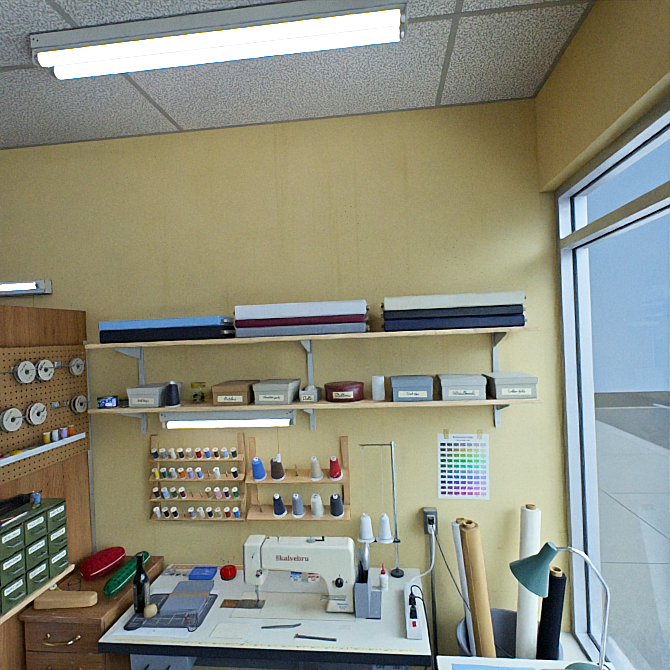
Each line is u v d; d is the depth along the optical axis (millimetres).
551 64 1744
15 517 1550
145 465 2219
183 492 2134
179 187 2186
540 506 2009
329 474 2043
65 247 2257
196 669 2198
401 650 1521
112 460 2238
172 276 2194
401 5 1326
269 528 2151
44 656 1744
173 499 2147
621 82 1286
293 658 1546
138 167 2209
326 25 1344
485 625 1643
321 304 1874
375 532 2094
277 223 2133
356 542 2104
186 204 2183
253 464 2035
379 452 2088
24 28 1429
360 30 1428
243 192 2151
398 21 1329
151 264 2206
